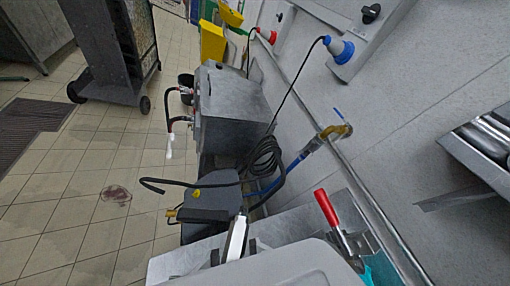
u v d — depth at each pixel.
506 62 0.267
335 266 0.100
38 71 1.156
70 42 1.526
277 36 0.881
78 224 0.790
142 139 1.239
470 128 0.270
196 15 3.408
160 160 1.199
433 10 0.349
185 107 1.704
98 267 0.734
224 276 0.104
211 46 2.127
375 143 0.453
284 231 0.401
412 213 0.375
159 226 0.939
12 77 1.053
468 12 0.304
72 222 0.785
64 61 1.358
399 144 0.401
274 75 1.013
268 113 0.825
